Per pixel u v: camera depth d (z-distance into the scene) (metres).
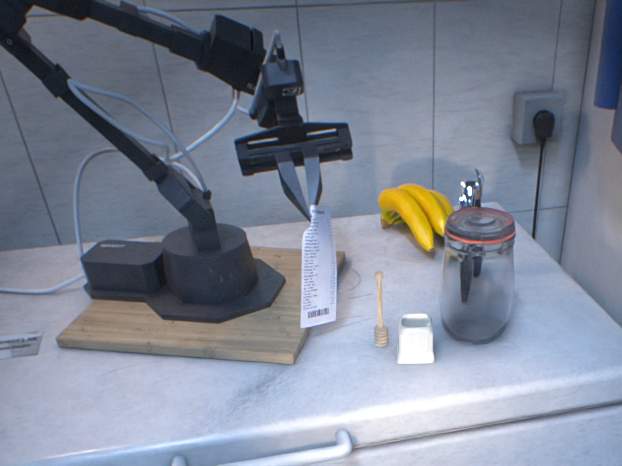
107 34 1.185
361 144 1.400
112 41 1.193
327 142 0.921
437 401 0.910
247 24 1.227
